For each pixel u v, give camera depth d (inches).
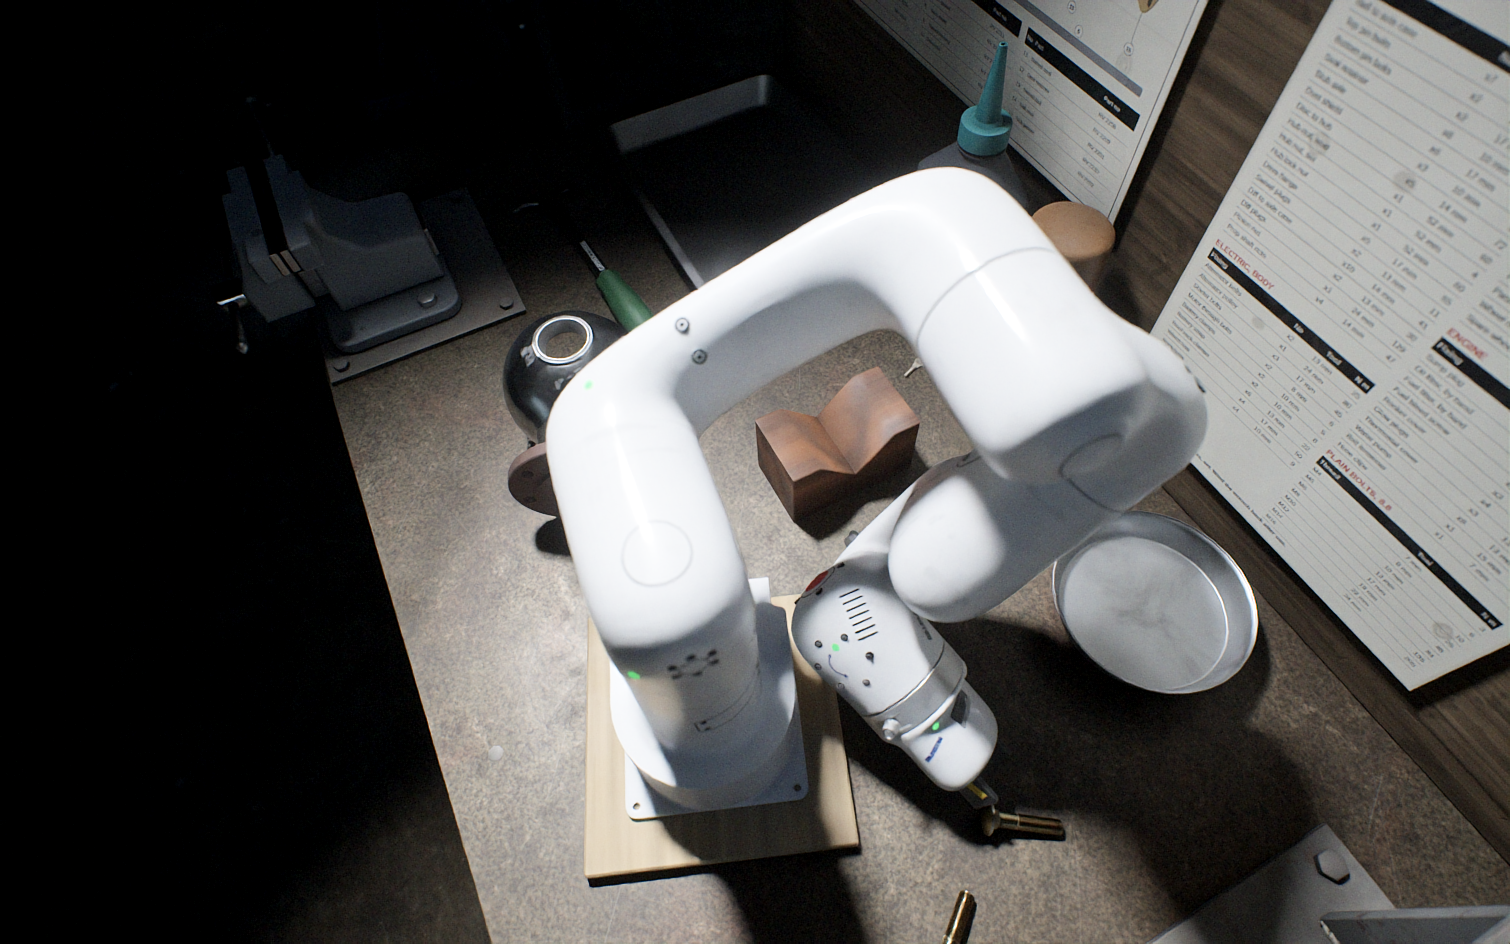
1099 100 23.15
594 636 25.31
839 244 15.54
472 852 22.58
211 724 59.53
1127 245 24.88
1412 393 18.46
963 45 27.46
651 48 92.37
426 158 93.33
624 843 22.15
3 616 64.50
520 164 38.22
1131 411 13.25
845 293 15.98
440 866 54.13
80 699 60.78
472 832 22.85
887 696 20.45
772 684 21.34
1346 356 19.54
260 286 29.98
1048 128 25.44
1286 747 23.49
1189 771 23.21
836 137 36.19
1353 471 20.65
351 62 103.91
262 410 74.70
